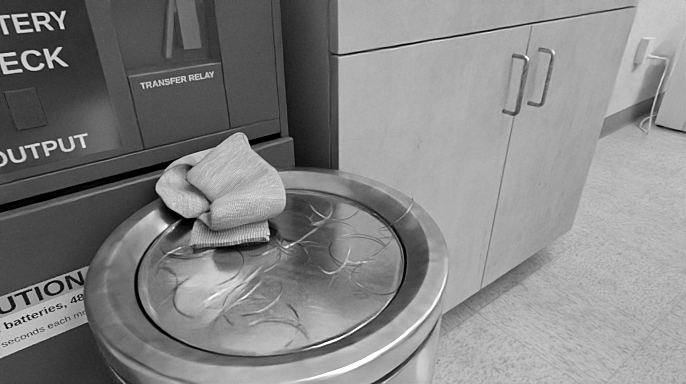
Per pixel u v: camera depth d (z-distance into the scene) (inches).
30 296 17.46
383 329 11.58
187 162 18.46
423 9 23.76
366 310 13.16
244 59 19.81
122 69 16.94
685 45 83.07
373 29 22.21
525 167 38.01
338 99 22.61
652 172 72.58
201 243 15.48
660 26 83.88
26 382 18.72
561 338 41.85
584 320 43.86
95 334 11.59
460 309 45.29
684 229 57.88
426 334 12.40
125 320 12.03
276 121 22.10
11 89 15.07
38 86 15.50
